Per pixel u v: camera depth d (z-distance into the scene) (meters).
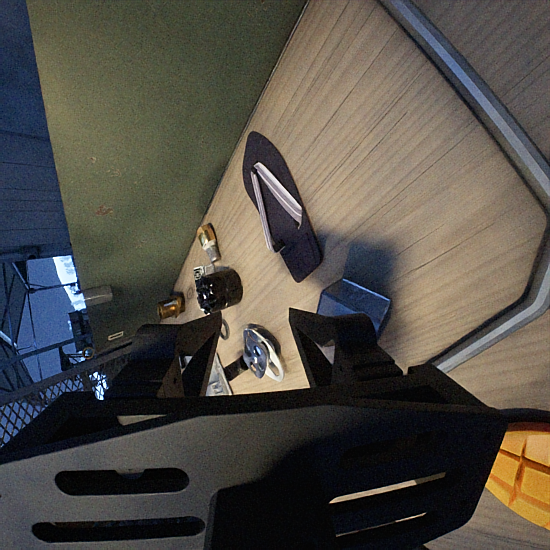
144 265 0.567
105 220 0.374
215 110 0.321
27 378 4.167
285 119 0.317
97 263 0.453
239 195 0.427
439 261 0.210
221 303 0.430
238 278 0.466
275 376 0.400
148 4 0.187
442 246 0.206
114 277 0.532
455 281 0.202
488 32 0.153
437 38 0.167
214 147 0.380
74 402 0.056
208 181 0.445
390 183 0.231
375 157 0.237
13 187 1.196
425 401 0.063
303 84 0.284
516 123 0.145
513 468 0.165
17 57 0.768
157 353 0.075
